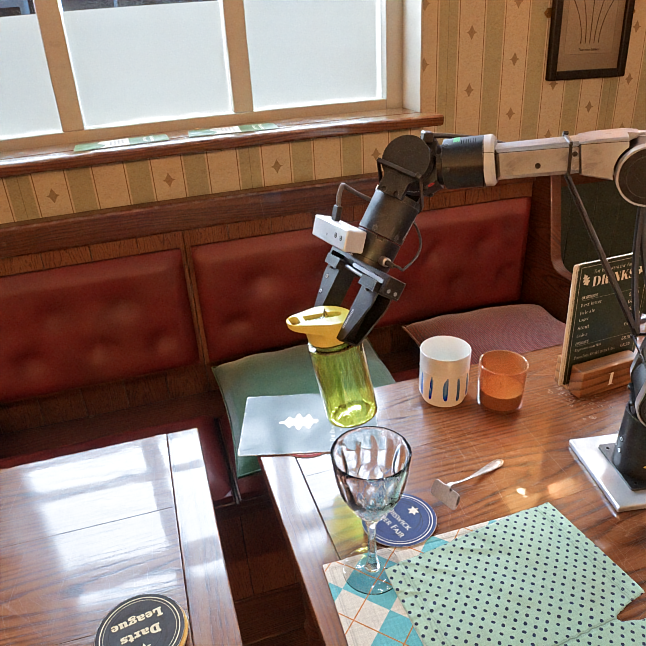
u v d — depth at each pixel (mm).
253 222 1400
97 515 749
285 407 938
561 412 891
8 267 1271
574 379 918
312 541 697
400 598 612
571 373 922
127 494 782
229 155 1381
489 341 1392
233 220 1367
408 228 688
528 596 604
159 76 1387
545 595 604
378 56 1524
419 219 1499
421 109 1475
